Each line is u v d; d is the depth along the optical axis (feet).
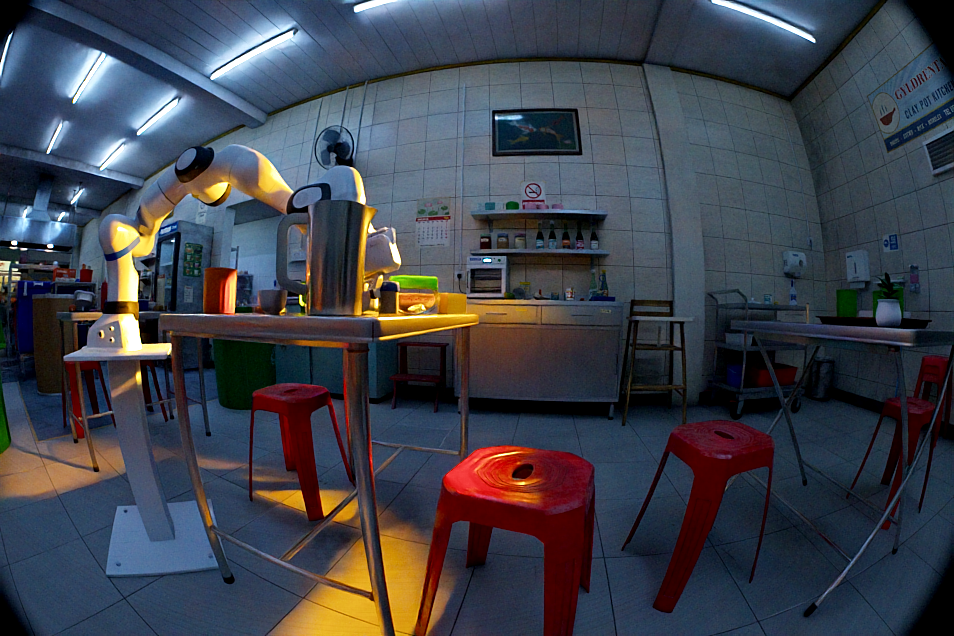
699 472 2.110
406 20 7.347
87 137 7.318
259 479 4.188
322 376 9.233
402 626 2.000
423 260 10.062
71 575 0.843
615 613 2.018
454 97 9.768
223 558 2.020
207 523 1.976
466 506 1.811
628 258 8.857
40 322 4.185
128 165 11.678
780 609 1.285
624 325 8.925
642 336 8.820
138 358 1.976
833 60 3.780
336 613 2.028
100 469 2.801
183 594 1.590
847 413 5.047
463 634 1.950
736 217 8.039
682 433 2.562
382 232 2.263
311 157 10.863
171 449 4.350
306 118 10.996
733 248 8.111
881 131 3.066
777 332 2.562
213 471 4.062
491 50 8.901
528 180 9.376
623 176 8.793
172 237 10.212
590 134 8.946
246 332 1.686
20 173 5.436
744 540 2.478
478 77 9.586
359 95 10.494
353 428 1.636
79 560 1.094
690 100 8.133
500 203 9.085
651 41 7.115
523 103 9.320
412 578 2.656
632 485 4.410
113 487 2.584
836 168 5.680
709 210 8.246
